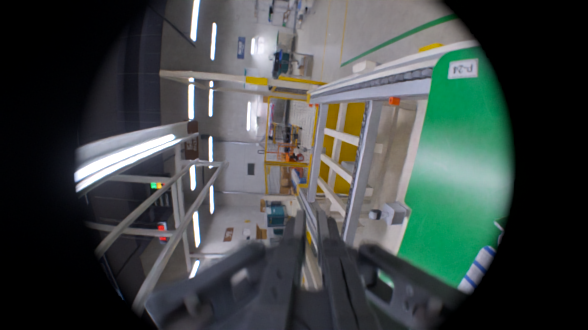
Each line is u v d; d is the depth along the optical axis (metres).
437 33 1.168
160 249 5.764
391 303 0.077
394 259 0.083
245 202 9.286
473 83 0.300
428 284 0.066
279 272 0.073
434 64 0.426
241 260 0.087
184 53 7.089
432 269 0.368
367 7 2.098
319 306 0.063
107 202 2.648
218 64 7.442
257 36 7.384
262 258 0.095
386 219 0.650
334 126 1.841
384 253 0.088
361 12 2.246
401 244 0.471
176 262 5.379
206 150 8.302
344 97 0.949
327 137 1.860
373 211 0.625
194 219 5.540
